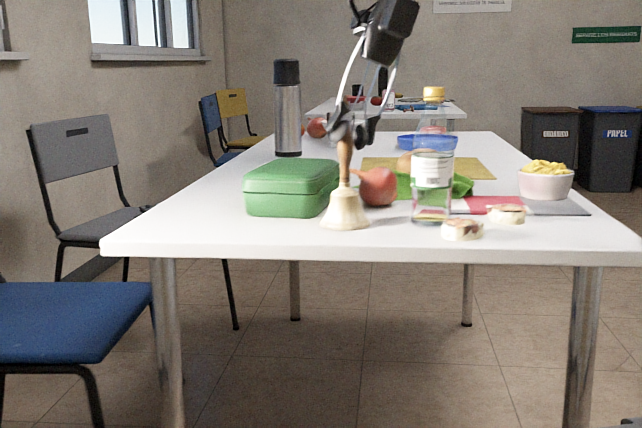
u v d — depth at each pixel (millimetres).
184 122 4281
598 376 2027
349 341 2294
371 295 2739
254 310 2591
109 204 3157
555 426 1755
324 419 1799
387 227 1006
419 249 903
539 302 2641
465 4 4991
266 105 5346
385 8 939
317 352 2211
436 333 2352
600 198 4568
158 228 1017
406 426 1760
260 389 1967
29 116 2457
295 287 2446
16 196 2378
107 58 3005
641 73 4975
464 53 5080
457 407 1853
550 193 1155
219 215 1099
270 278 2971
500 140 2057
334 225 993
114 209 3214
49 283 1570
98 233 2025
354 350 2222
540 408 1845
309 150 1886
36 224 2513
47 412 1859
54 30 2632
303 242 928
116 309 1398
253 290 2818
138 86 3500
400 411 1835
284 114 1715
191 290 2828
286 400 1902
